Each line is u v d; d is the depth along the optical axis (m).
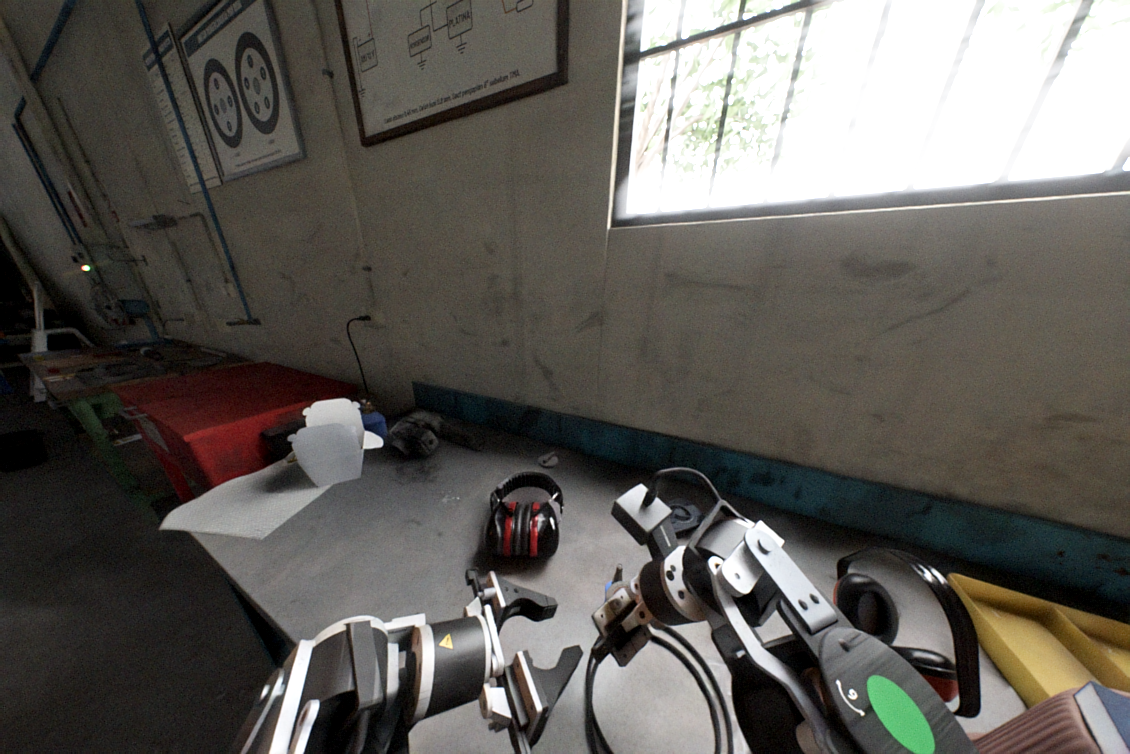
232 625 1.191
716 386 0.718
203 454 0.930
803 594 0.175
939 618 0.473
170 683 1.018
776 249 0.588
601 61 0.621
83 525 1.660
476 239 0.896
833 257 0.555
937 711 0.143
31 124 2.592
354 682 0.184
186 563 1.447
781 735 0.166
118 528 1.644
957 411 0.544
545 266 0.822
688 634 0.447
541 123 0.712
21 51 2.145
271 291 1.574
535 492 0.746
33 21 1.882
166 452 1.158
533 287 0.860
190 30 1.188
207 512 0.666
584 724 0.354
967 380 0.526
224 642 1.135
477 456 0.896
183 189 1.667
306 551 0.575
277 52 1.002
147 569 1.415
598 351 0.830
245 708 0.961
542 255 0.816
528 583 0.519
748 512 0.690
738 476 0.723
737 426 0.725
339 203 1.121
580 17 0.614
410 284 1.084
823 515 0.664
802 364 0.627
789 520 0.668
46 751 0.869
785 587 0.177
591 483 0.782
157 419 0.988
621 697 0.378
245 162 1.301
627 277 0.733
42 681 1.018
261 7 0.984
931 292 0.513
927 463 0.586
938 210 0.481
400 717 0.218
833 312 0.579
